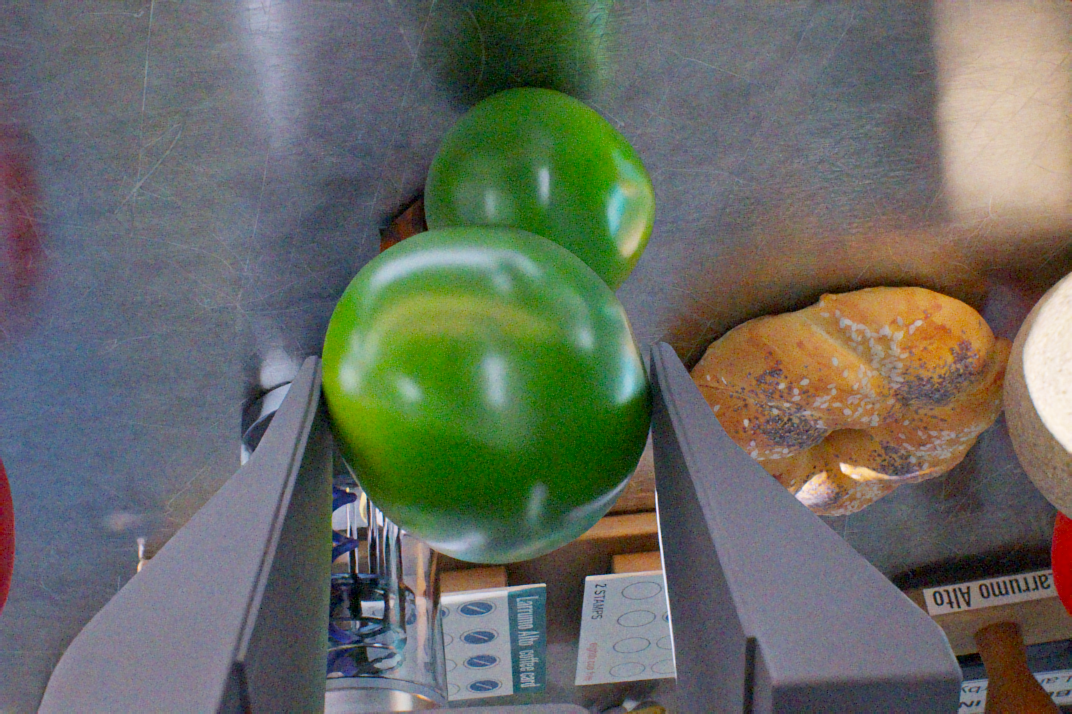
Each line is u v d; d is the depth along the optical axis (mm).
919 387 404
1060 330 380
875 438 431
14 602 505
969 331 404
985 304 421
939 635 171
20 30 305
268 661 183
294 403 218
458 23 316
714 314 411
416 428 205
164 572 183
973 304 420
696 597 202
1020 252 403
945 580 561
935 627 172
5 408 413
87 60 313
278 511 195
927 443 423
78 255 364
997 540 545
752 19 324
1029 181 379
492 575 499
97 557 486
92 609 515
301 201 356
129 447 435
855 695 165
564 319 209
